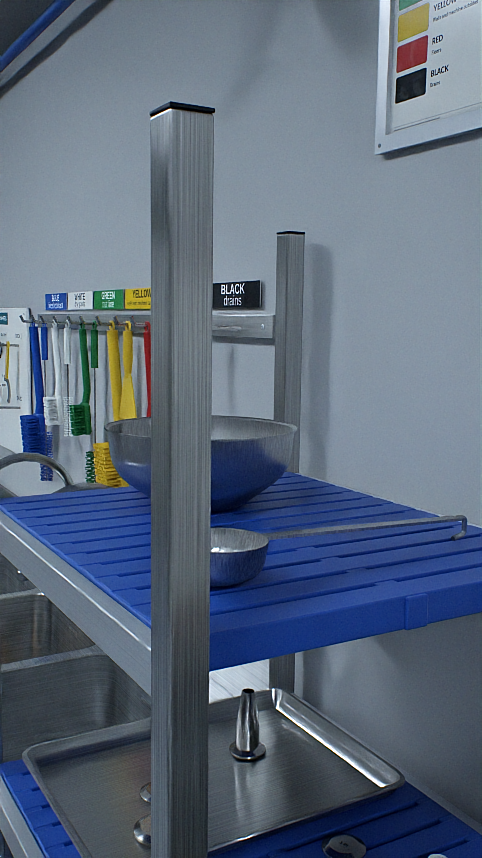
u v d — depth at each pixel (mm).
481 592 763
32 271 2586
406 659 1160
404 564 811
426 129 1052
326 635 680
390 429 1162
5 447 2926
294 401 1299
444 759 1105
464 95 1003
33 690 1702
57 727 1734
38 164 2473
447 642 1088
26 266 2639
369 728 1241
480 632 1036
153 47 1752
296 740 1198
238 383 1521
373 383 1189
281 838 974
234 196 1497
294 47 1312
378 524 841
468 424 1034
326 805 997
